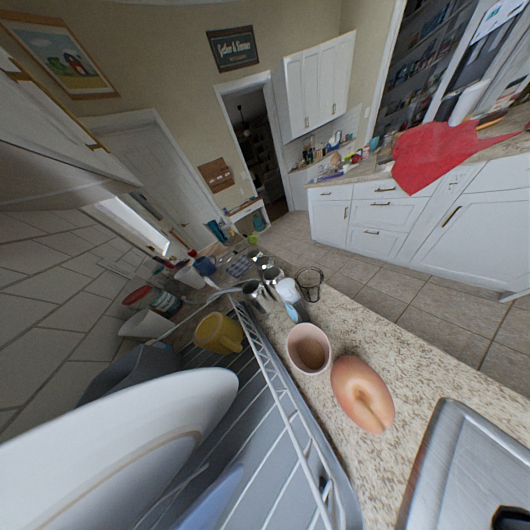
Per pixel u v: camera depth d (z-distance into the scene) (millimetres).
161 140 1759
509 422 170
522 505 146
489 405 178
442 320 896
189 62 1605
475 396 184
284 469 186
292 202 3304
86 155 337
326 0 2134
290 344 233
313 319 317
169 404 123
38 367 271
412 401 192
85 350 325
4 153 216
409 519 149
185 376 124
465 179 690
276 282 310
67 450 91
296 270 466
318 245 1963
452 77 1546
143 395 106
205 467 195
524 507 145
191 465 220
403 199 891
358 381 169
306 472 122
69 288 386
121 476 111
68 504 91
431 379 200
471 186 694
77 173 322
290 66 1916
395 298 1077
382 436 181
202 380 141
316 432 196
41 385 263
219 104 1846
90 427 93
